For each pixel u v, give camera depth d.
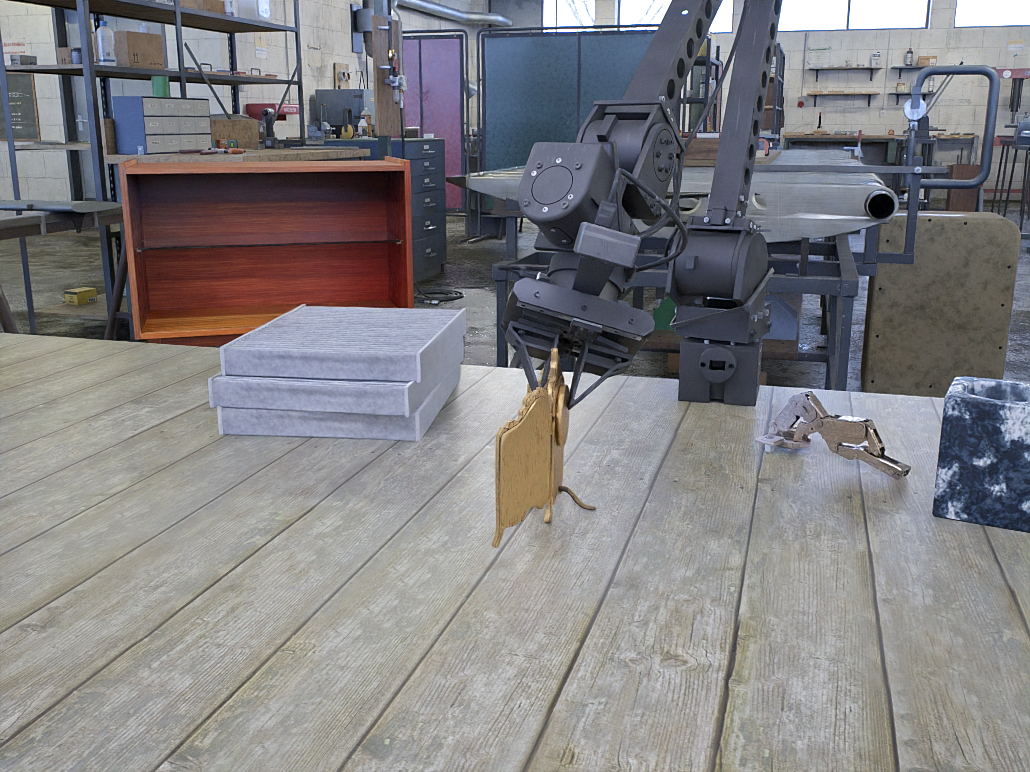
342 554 0.718
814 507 0.806
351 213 3.319
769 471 0.889
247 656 0.581
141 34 4.907
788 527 0.766
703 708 0.529
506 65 8.545
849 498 0.825
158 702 0.535
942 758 0.488
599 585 0.670
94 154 4.633
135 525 0.769
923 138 10.187
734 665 0.571
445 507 0.806
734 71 1.084
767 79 1.092
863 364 3.987
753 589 0.664
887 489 0.845
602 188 0.767
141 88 9.370
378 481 0.864
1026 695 0.541
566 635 0.605
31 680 0.556
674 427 1.017
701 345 1.091
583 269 0.766
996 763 0.484
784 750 0.494
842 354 2.465
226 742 0.500
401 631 0.609
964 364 3.757
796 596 0.654
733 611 0.634
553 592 0.660
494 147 8.743
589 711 0.527
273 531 0.758
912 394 3.835
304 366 0.983
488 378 1.212
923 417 1.052
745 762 0.485
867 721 0.518
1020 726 0.514
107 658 0.579
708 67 9.002
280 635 0.605
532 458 0.741
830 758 0.488
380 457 0.926
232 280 3.267
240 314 3.150
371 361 0.971
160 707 0.530
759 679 0.557
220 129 5.479
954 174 11.615
